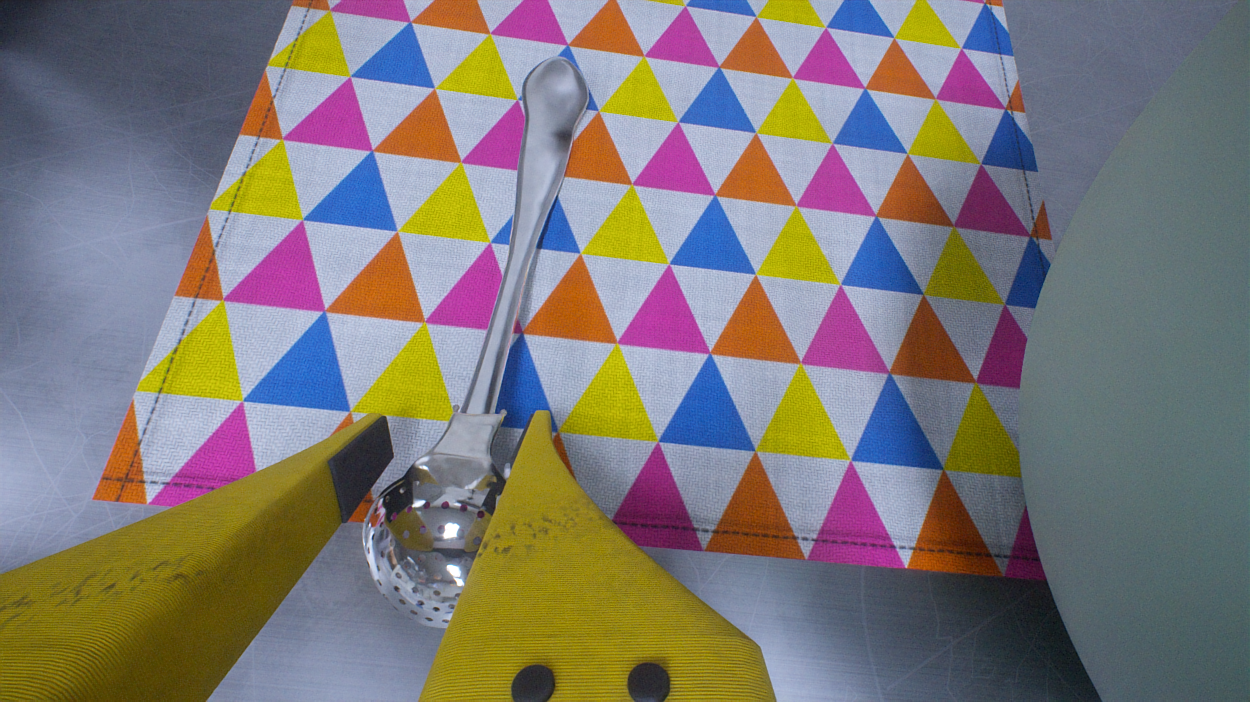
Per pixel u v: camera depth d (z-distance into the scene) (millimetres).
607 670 53
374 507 115
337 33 178
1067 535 90
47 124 160
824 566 141
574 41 187
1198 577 63
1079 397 85
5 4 173
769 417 149
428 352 146
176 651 67
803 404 152
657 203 169
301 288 148
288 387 139
